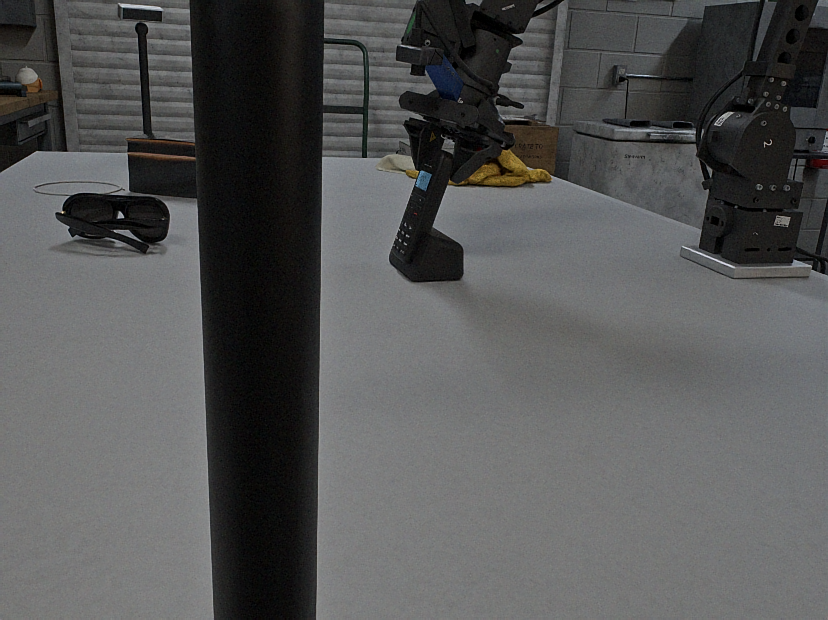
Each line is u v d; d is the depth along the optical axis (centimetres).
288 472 11.7
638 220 127.4
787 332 74.5
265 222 10.3
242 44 9.5
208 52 9.7
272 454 11.4
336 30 374.5
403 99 85.0
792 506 43.9
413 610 33.9
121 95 358.7
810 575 37.8
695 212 396.8
